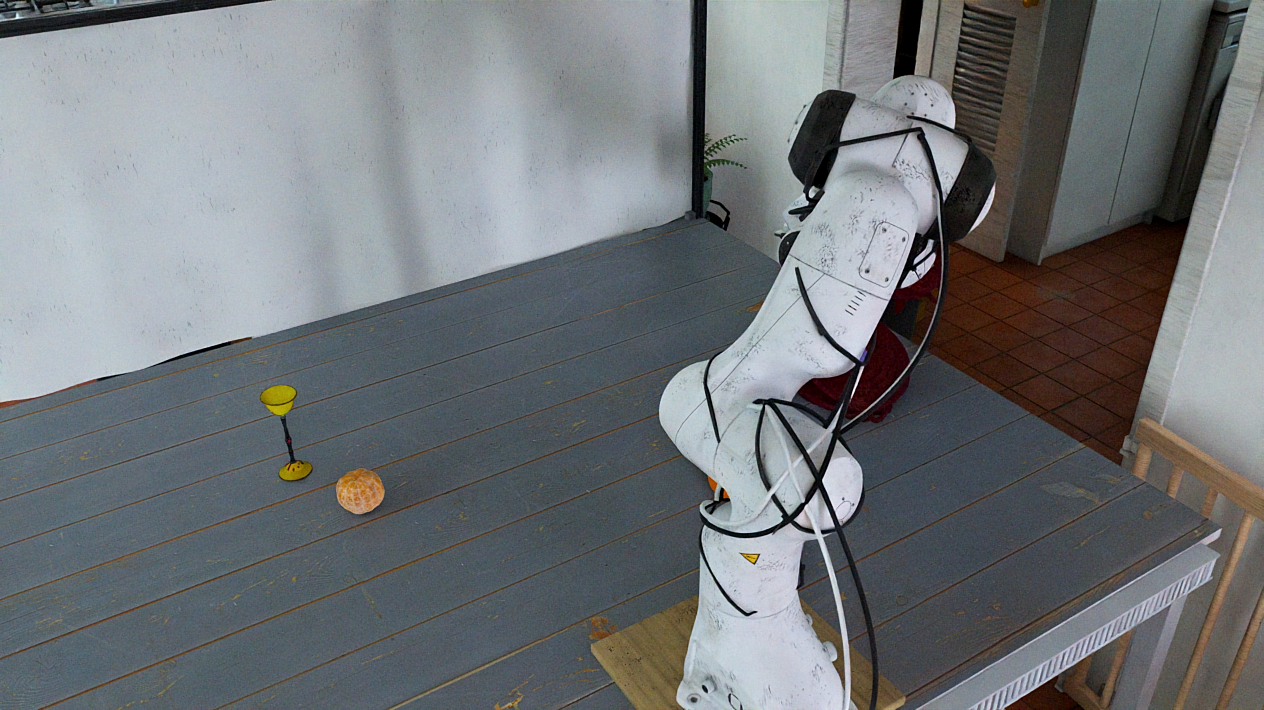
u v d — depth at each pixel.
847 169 1.060
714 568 1.148
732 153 2.823
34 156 1.679
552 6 2.038
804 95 2.506
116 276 1.823
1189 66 3.998
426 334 2.004
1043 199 3.963
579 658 1.318
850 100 1.089
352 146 1.946
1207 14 3.913
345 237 2.029
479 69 2.019
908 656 1.312
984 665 1.298
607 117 2.215
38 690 1.288
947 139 1.082
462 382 1.860
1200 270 1.764
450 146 2.053
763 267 2.218
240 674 1.305
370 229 2.038
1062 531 1.504
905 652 1.318
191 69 1.745
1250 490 1.726
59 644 1.351
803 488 0.998
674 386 1.140
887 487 1.594
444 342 1.977
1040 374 3.430
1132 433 1.976
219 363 1.926
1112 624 1.368
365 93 1.913
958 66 3.993
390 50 1.914
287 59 1.825
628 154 2.281
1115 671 2.115
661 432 1.723
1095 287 3.922
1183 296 1.804
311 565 1.468
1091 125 3.831
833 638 1.321
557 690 1.276
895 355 1.801
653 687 1.260
